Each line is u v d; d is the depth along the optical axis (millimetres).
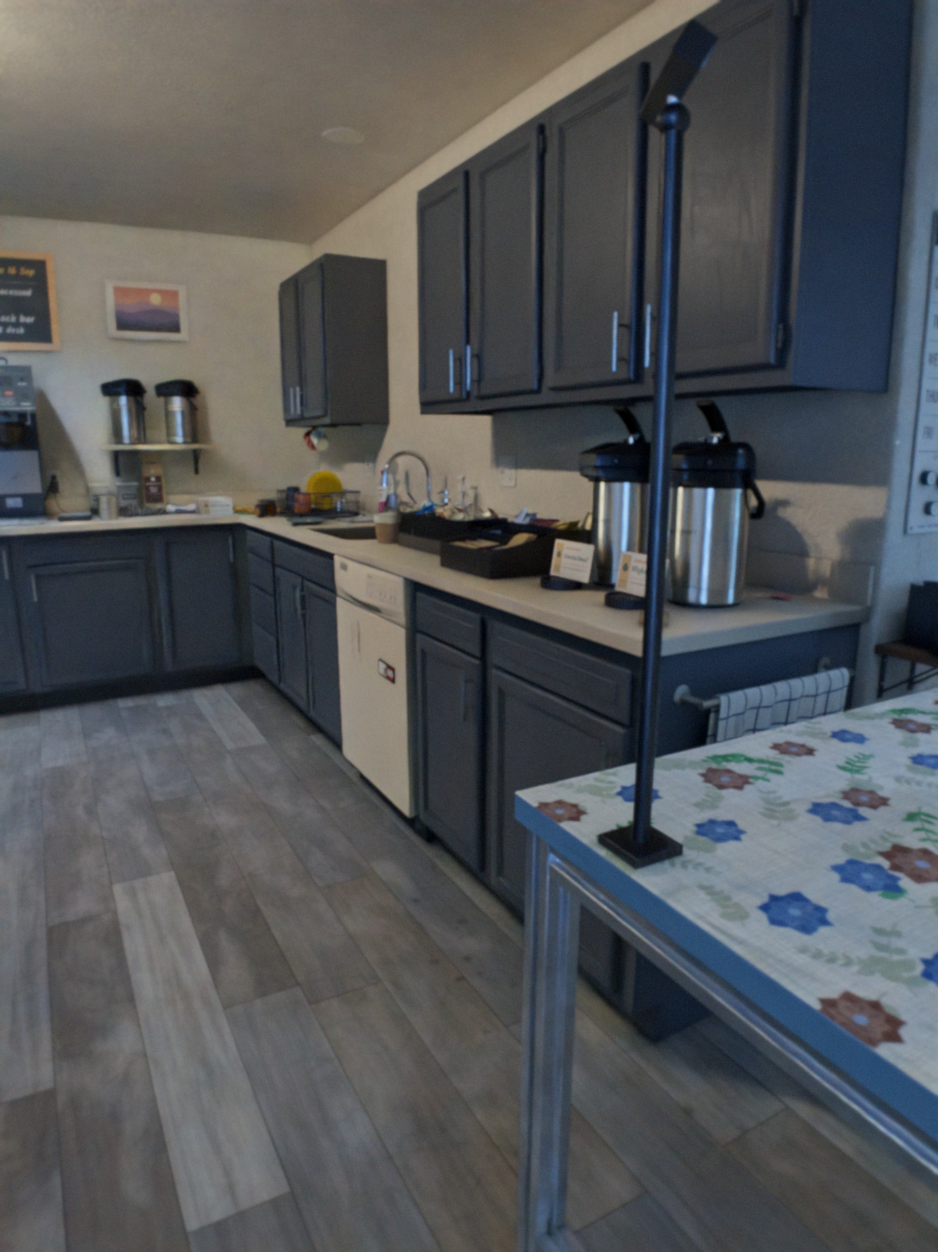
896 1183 1290
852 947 608
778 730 1091
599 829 810
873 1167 1325
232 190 3528
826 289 1438
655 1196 1288
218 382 4430
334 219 4025
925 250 1517
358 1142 1402
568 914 901
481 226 2286
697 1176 1324
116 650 3869
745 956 601
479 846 2082
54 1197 1270
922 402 1590
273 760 3192
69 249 3934
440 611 2125
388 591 2357
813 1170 1325
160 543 3862
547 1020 921
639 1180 1319
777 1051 590
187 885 2264
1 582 3559
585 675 1573
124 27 2082
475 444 3102
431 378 2688
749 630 1498
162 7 1991
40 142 2873
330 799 2837
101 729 3538
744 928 637
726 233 1513
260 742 3388
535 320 2102
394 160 3187
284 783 2972
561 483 2627
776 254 1407
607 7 2024
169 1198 1279
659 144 1624
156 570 3898
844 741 1046
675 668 1447
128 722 3631
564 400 2061
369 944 1996
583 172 1865
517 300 2178
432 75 2430
